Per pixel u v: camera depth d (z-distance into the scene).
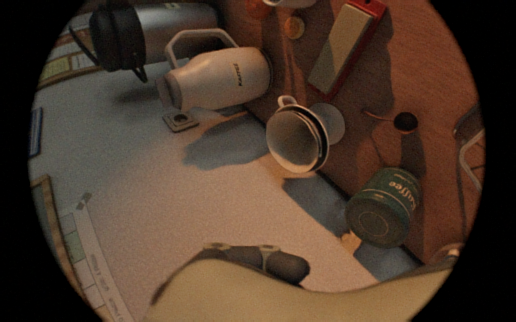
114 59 0.425
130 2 1.320
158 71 0.739
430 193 0.331
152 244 0.337
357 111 0.384
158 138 0.510
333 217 0.450
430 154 0.311
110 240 0.324
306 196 0.476
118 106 0.563
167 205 0.394
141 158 0.457
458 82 0.241
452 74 0.244
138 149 0.473
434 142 0.299
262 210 0.428
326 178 0.529
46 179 0.350
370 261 0.390
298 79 0.457
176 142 0.512
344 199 0.492
